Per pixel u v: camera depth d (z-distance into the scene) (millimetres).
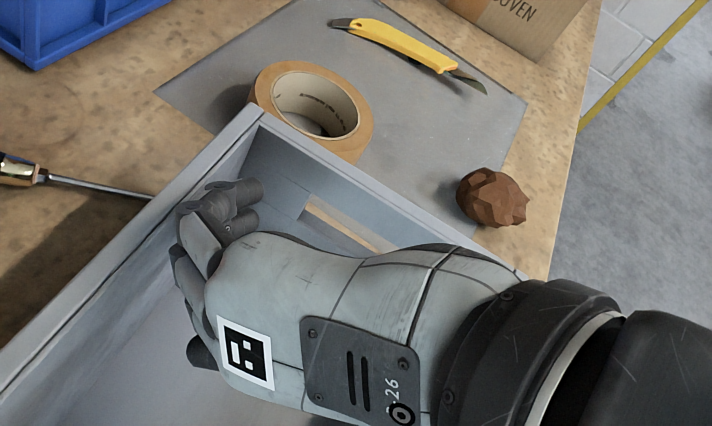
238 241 191
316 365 175
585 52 902
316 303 171
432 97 642
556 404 128
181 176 283
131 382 324
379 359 160
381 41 653
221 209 244
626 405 118
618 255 2175
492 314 145
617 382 120
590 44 931
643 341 121
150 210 264
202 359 251
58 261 355
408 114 603
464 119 641
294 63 493
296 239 191
